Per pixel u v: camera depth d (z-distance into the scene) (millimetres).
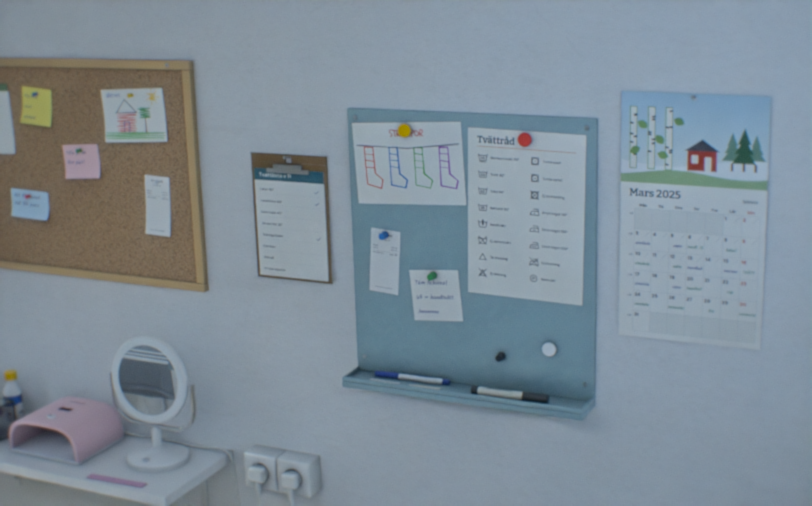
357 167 2283
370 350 2365
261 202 2395
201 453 2565
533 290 2193
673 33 1997
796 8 1906
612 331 2163
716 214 2031
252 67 2343
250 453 2506
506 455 2310
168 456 2512
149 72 2430
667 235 2075
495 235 2199
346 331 2393
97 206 2563
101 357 2672
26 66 2551
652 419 2170
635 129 2056
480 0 2122
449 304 2270
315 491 2483
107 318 2639
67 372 2725
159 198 2490
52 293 2689
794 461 2078
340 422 2449
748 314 2048
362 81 2253
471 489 2359
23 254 2682
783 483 2095
